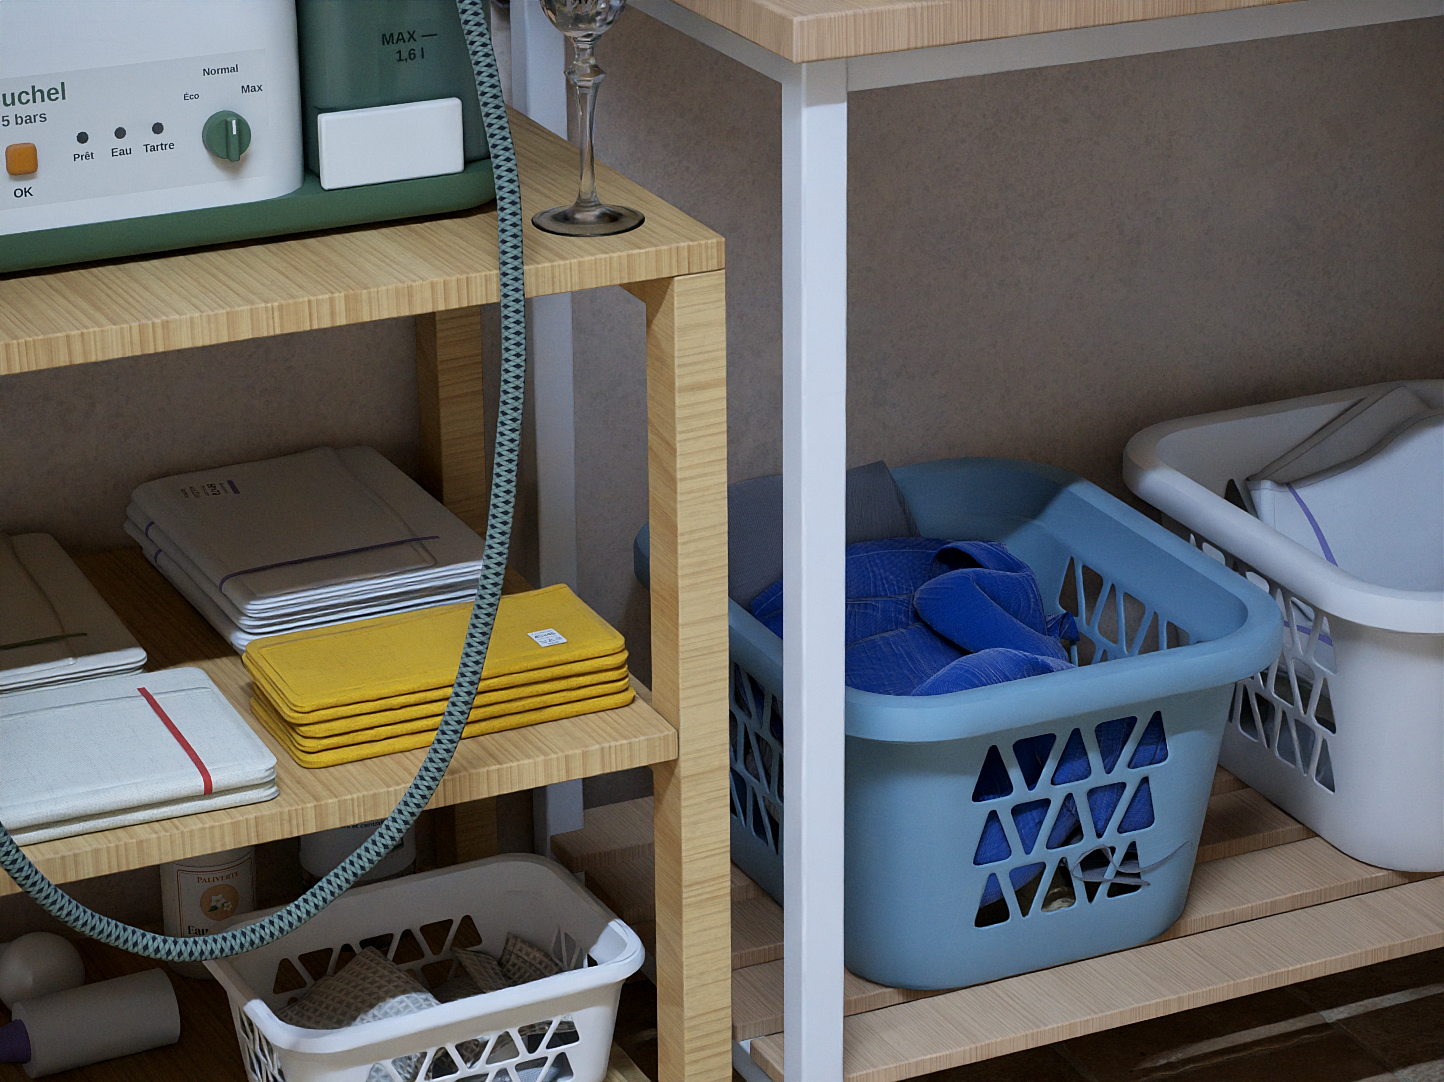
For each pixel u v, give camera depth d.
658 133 2.680
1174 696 2.506
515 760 2.262
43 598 2.433
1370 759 2.662
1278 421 2.920
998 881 2.513
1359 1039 2.814
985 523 2.817
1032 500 2.802
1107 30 2.250
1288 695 2.800
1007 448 2.898
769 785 2.614
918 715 2.397
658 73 2.664
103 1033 2.483
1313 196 2.944
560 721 2.315
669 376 2.227
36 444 2.555
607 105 2.655
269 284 2.124
